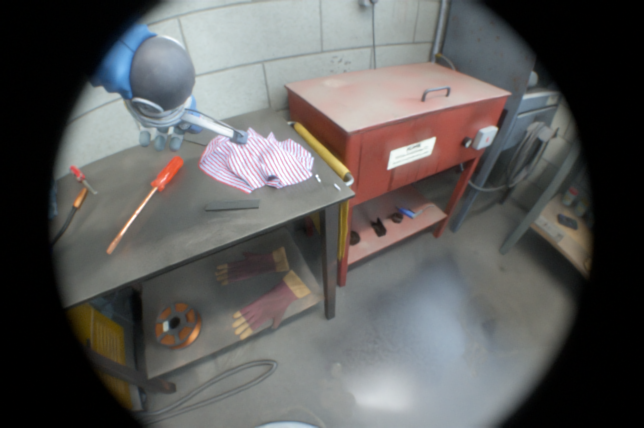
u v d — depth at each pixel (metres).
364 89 0.821
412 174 0.881
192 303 1.019
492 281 1.275
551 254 1.367
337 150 0.709
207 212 0.516
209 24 0.678
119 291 1.204
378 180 0.809
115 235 0.478
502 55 0.852
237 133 0.326
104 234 0.481
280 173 0.587
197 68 0.751
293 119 0.958
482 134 0.881
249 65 0.824
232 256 1.188
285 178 0.580
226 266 1.140
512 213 1.625
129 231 0.485
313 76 0.961
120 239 0.454
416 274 1.334
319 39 0.868
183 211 0.521
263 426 0.789
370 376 0.998
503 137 1.009
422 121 0.715
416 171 0.880
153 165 0.661
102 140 0.738
